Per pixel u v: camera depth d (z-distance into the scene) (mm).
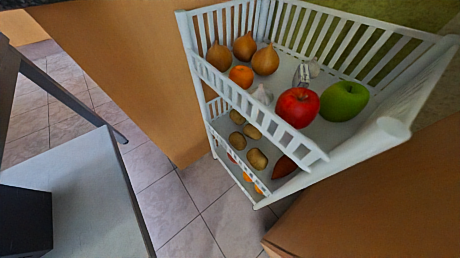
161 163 929
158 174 887
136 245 506
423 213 166
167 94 472
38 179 645
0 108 326
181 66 438
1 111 324
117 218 554
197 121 671
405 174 243
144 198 807
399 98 212
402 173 251
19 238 440
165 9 323
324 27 331
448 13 230
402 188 223
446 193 164
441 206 157
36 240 473
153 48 358
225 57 340
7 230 427
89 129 1096
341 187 407
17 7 204
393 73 282
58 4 232
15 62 458
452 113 278
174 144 675
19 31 1508
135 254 492
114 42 305
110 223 545
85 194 606
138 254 491
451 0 222
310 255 267
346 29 336
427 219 158
